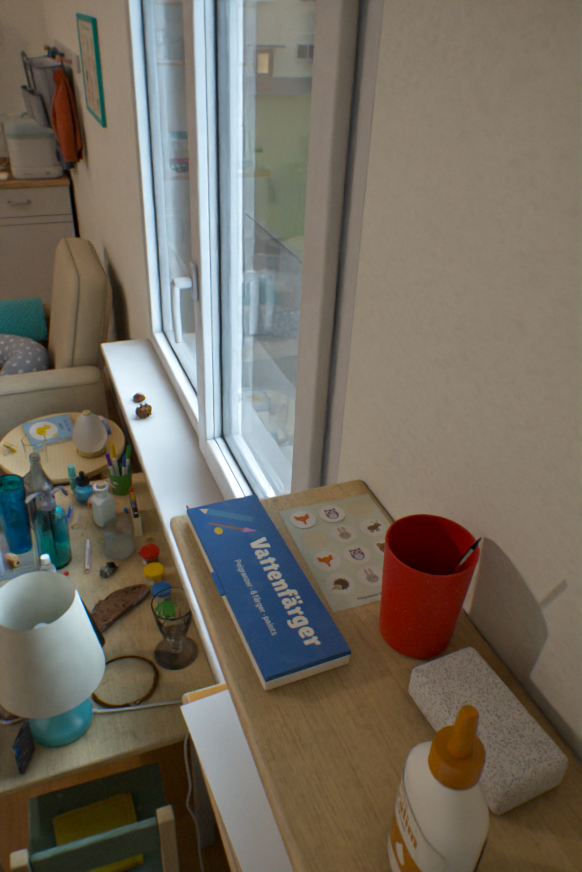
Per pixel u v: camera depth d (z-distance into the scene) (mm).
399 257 628
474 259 524
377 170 639
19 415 2372
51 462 2130
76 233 4029
